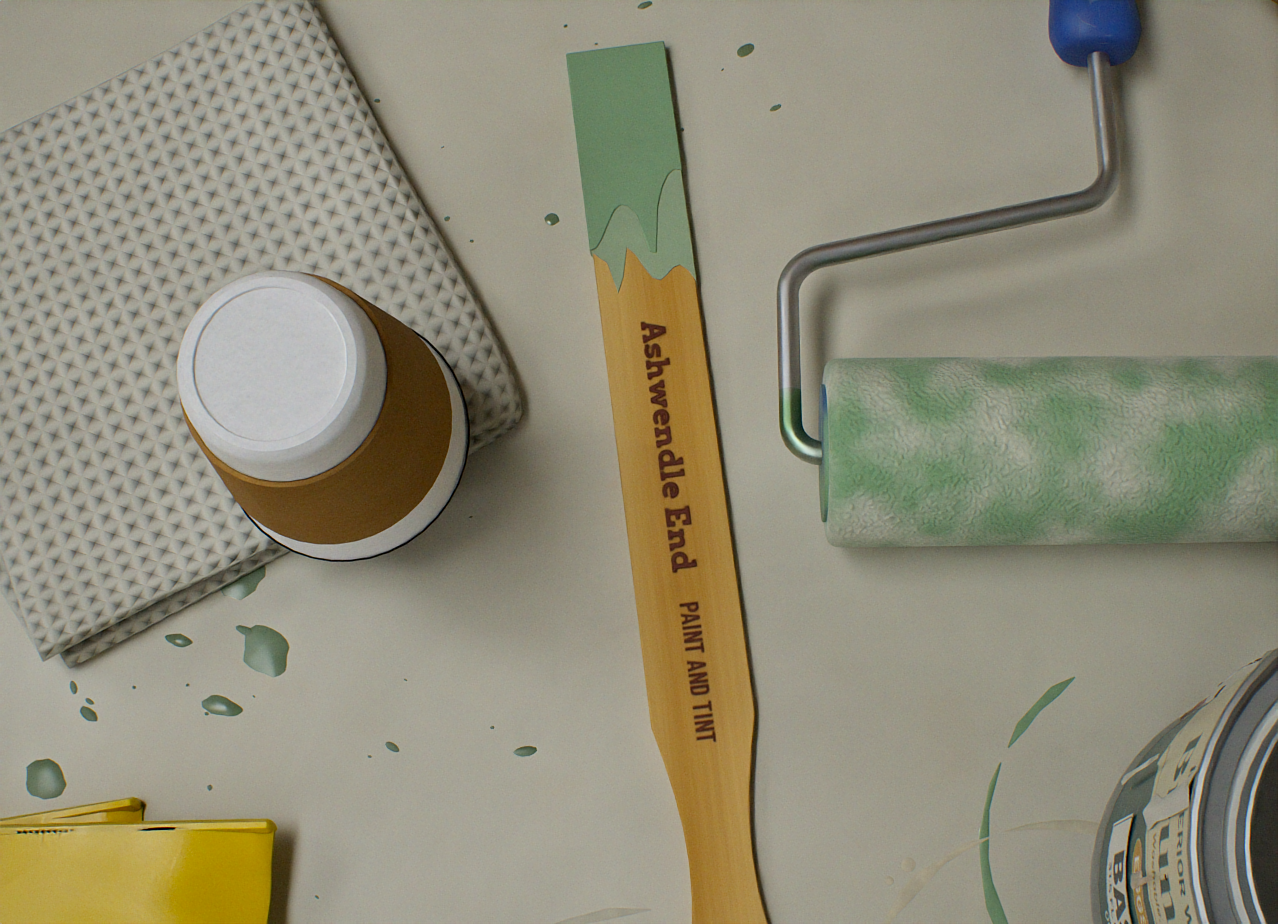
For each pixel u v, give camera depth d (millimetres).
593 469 561
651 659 542
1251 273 566
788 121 586
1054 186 577
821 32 593
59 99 602
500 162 588
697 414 560
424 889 533
